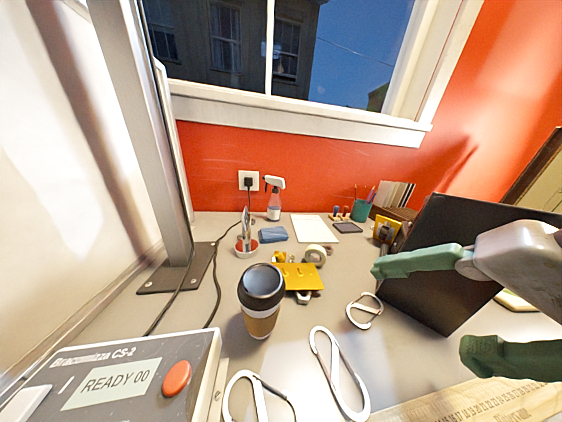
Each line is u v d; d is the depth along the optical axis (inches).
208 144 19.49
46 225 6.33
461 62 20.42
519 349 4.38
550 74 23.33
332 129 20.81
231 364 6.77
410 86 23.47
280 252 14.88
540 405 6.23
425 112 21.86
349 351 7.60
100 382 4.92
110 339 7.26
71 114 7.13
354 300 10.42
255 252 13.94
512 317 10.18
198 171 20.69
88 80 7.78
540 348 4.01
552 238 3.16
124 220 10.01
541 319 10.21
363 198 27.46
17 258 5.59
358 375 6.77
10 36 5.36
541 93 24.46
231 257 13.58
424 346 8.09
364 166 24.70
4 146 5.28
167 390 4.74
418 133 23.24
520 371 4.32
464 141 25.90
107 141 8.83
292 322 8.70
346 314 9.42
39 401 4.41
